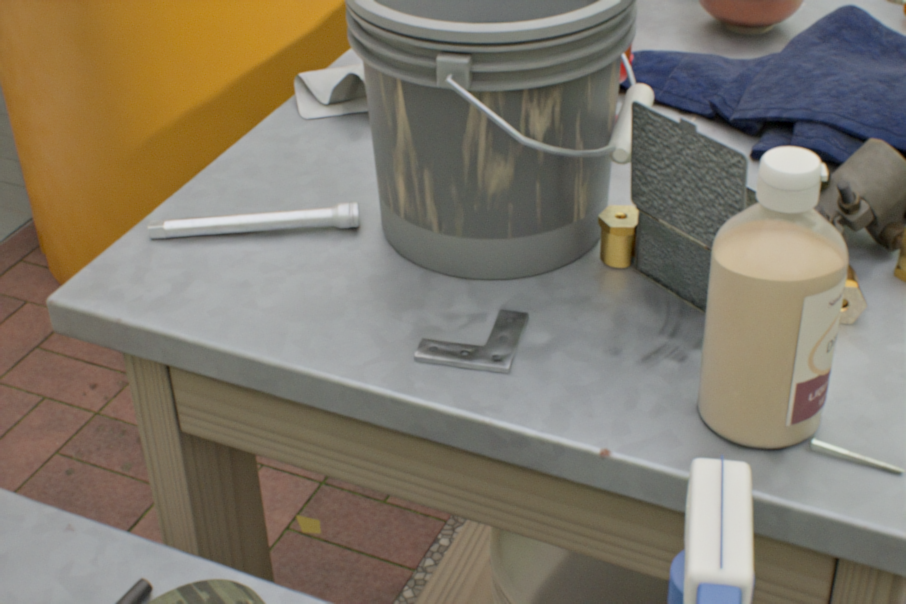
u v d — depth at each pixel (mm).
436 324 869
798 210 691
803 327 709
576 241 914
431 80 819
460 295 895
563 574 1400
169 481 1009
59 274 2443
